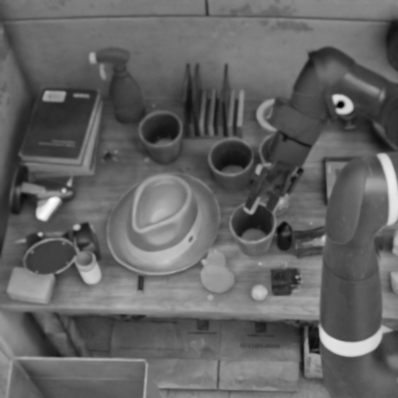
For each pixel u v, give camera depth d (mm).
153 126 1961
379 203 1114
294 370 2570
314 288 1861
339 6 1811
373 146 2008
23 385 2153
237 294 1856
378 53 1956
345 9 1819
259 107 2024
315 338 2637
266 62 2006
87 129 1922
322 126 1472
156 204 1820
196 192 1952
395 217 1135
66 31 1904
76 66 2028
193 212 1852
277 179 1526
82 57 1995
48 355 2390
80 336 2246
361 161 1117
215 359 2585
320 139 2016
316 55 1402
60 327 2058
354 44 1930
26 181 1927
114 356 2588
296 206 1942
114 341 2607
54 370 2135
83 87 2108
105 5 1822
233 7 1826
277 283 1817
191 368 2573
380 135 1938
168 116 1938
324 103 1431
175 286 1863
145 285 1865
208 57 1994
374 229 1143
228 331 2619
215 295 1855
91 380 2202
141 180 1971
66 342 2152
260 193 1523
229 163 1970
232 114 1979
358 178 1108
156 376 2563
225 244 1904
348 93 1428
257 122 2029
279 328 2624
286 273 1827
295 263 1885
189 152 2002
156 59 2003
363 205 1118
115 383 2220
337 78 1403
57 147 1903
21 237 1914
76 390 2282
